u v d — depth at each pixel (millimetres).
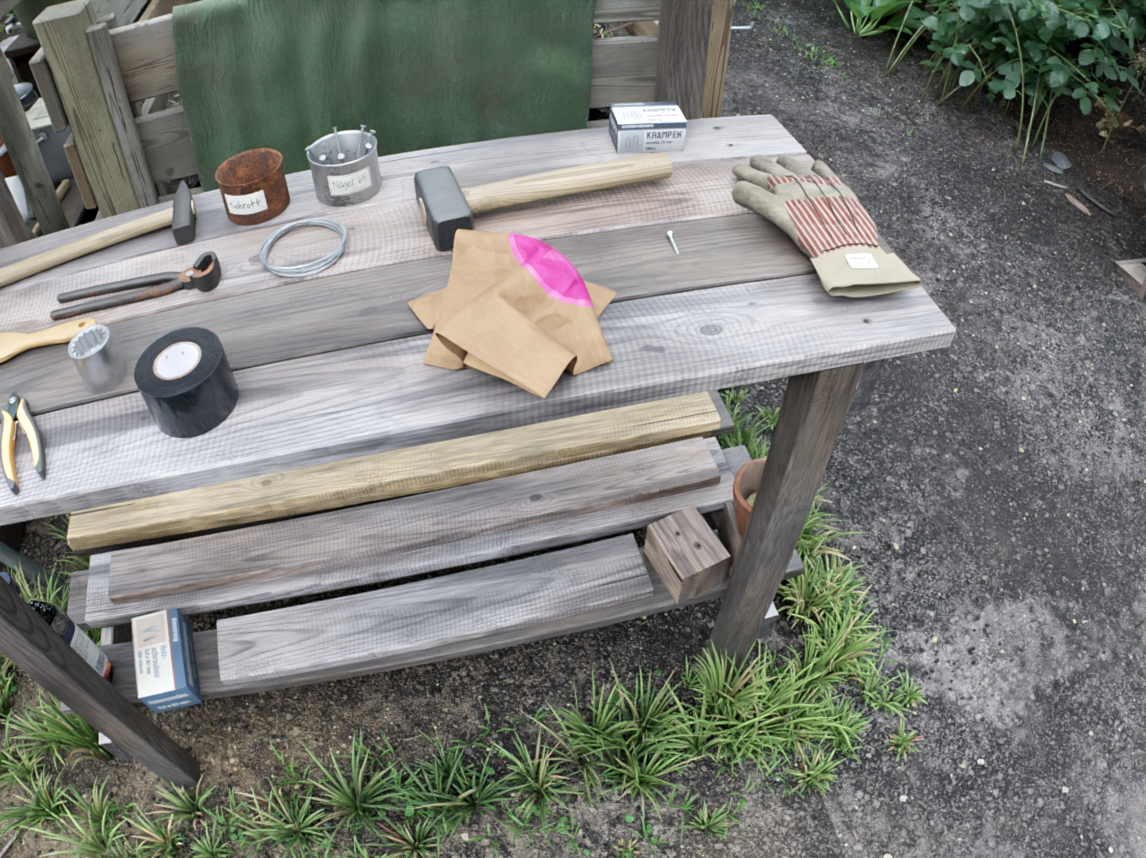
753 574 969
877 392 1687
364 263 755
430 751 1158
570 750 1123
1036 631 1295
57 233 810
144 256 770
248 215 791
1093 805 1062
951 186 2303
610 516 1146
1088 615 1312
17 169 1561
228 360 664
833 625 1297
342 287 731
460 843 1061
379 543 1078
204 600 1025
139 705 941
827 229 757
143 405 627
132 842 1002
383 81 1083
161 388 572
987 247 2094
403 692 1224
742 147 922
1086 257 2109
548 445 1201
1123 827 1031
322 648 993
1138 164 2399
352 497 1158
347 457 622
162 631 952
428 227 773
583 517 1144
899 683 1241
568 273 662
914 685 1201
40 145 1862
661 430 1227
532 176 803
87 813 1020
